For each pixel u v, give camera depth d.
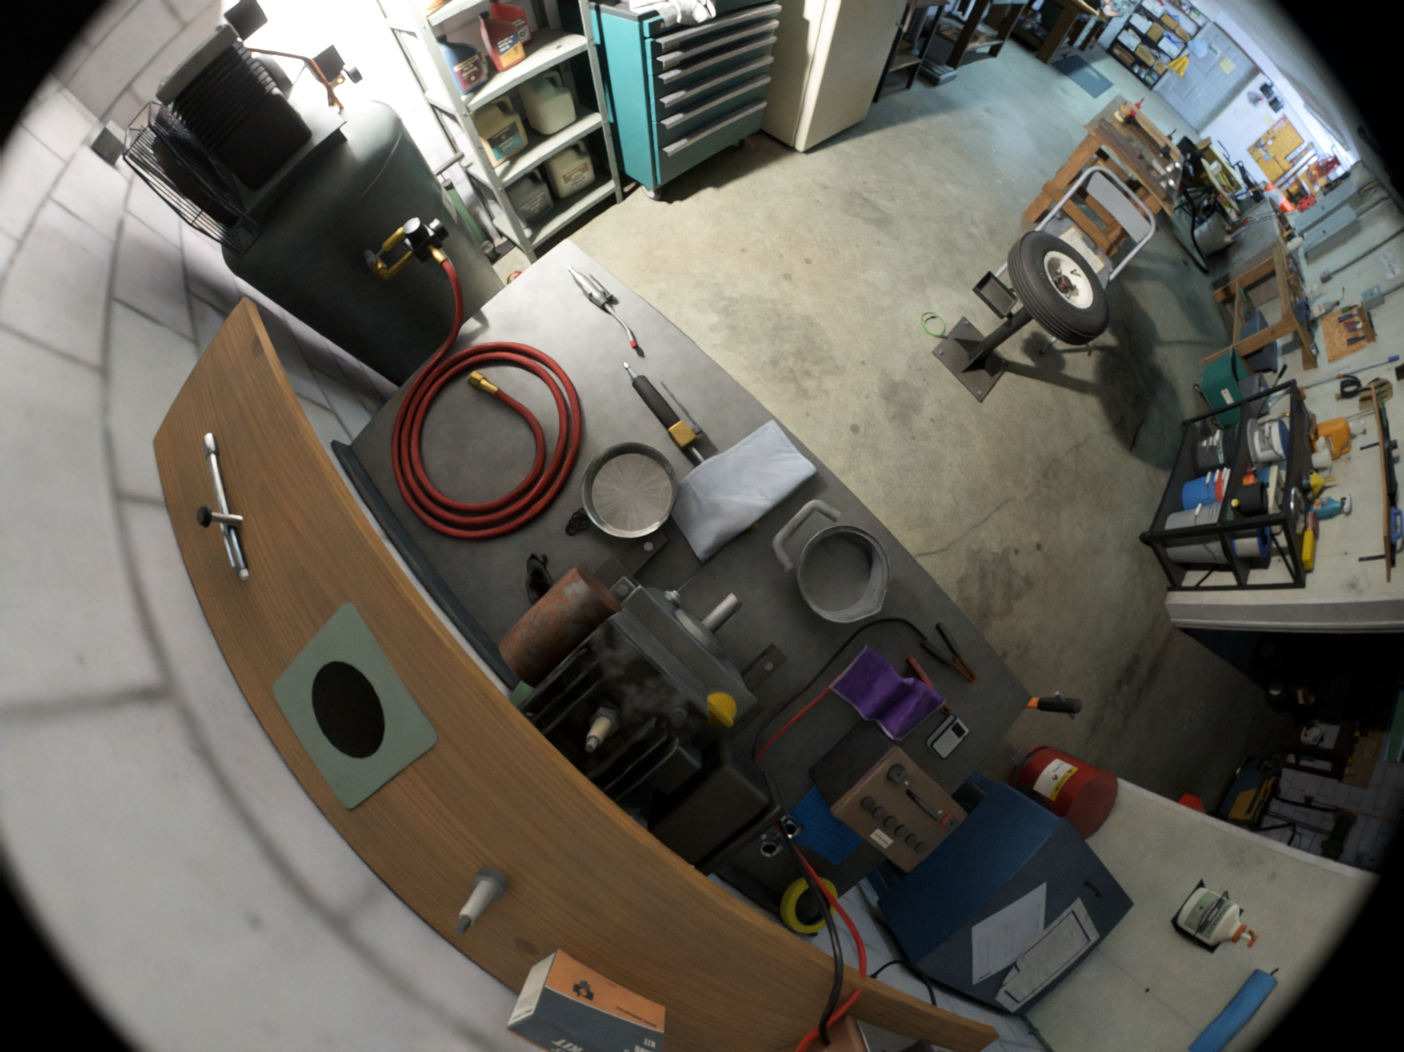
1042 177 1.892
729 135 1.587
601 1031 0.162
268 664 0.241
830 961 0.225
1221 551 1.159
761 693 0.704
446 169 1.193
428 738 0.237
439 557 0.729
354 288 0.748
